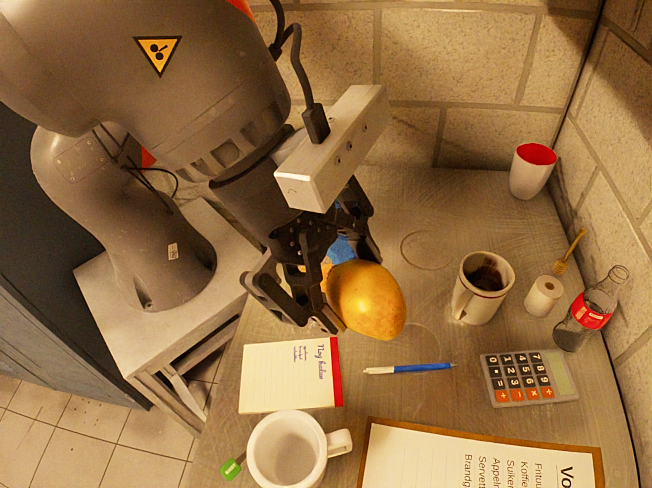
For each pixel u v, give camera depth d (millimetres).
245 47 201
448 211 766
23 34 147
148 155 638
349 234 345
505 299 611
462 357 547
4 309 811
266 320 614
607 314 458
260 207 246
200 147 208
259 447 407
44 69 158
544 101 735
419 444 464
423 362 546
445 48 694
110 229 648
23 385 1458
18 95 160
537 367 512
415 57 716
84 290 851
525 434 463
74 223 917
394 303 300
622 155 542
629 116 522
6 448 1260
